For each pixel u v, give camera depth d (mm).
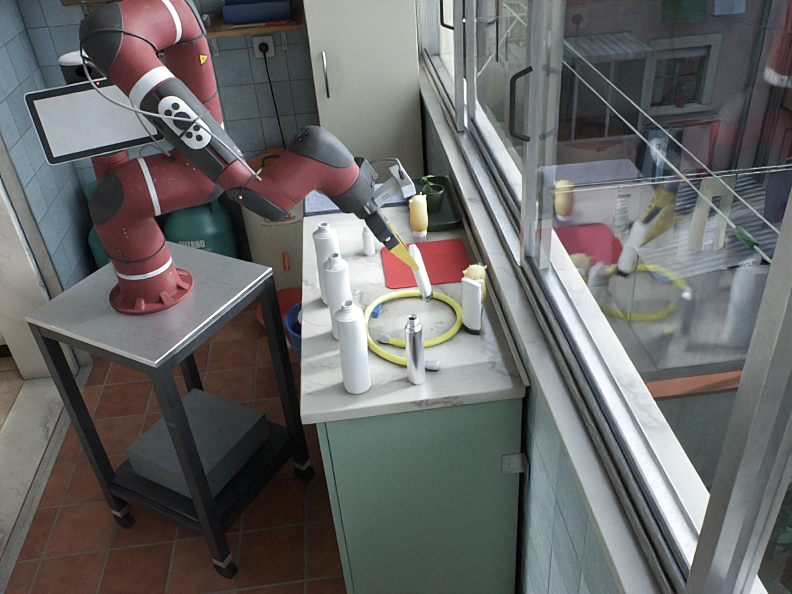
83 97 1534
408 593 1780
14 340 2780
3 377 2914
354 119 2723
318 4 2481
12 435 2628
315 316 1667
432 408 1429
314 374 1494
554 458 1307
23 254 2583
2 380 2898
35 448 2566
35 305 2705
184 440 1755
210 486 2022
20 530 2260
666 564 943
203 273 1913
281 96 3069
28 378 2887
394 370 1490
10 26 2675
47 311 1805
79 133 1564
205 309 1771
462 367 1485
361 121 2731
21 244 2560
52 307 1819
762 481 750
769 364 645
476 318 1545
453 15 2104
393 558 1696
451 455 1524
